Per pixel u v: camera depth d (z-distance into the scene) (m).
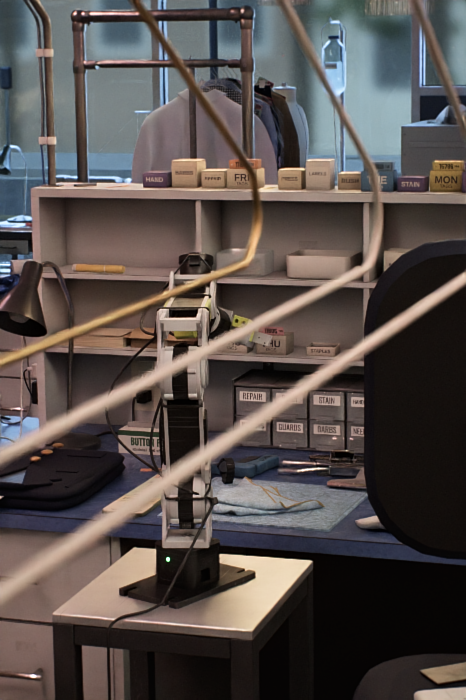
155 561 3.064
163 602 2.800
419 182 3.611
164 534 2.878
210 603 2.832
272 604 2.823
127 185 3.878
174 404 2.835
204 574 2.907
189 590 2.868
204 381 2.796
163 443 2.866
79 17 5.600
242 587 2.912
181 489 2.861
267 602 2.833
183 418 2.843
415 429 2.285
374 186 0.485
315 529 3.149
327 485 3.422
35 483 3.325
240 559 3.068
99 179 9.075
